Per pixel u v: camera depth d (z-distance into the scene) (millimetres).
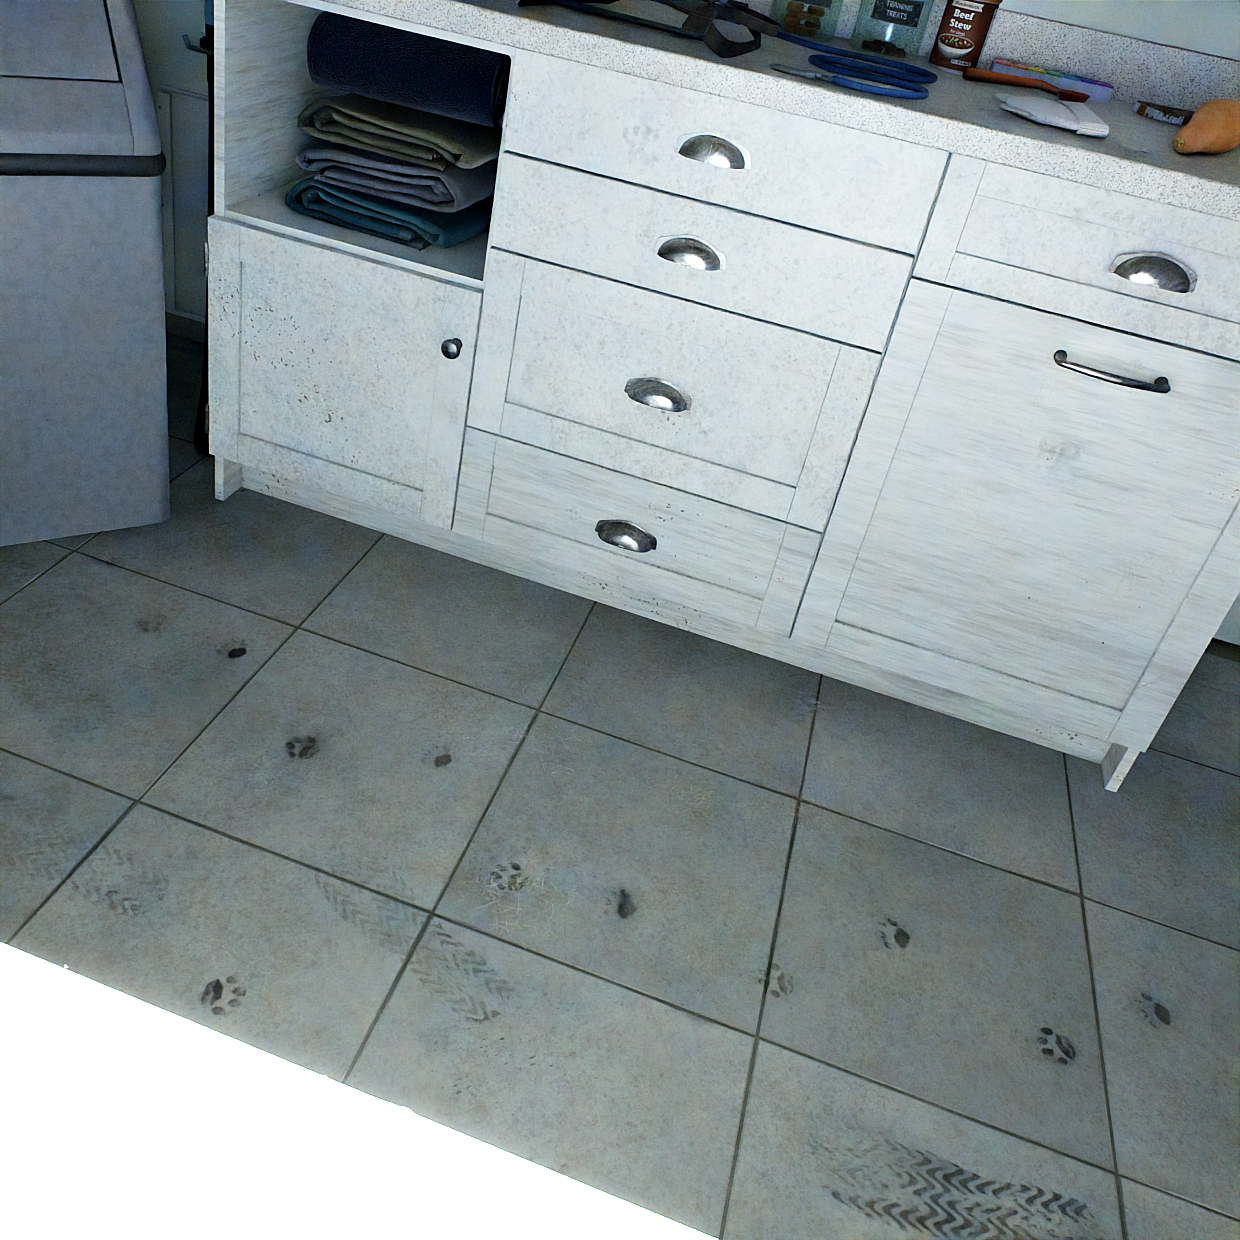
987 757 1761
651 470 1693
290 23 1748
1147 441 1468
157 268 1655
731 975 1332
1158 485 1491
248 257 1726
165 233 2392
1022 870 1564
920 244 1449
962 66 1695
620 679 1767
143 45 2236
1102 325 1421
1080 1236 1138
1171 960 1472
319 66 1688
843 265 1469
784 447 1621
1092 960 1449
